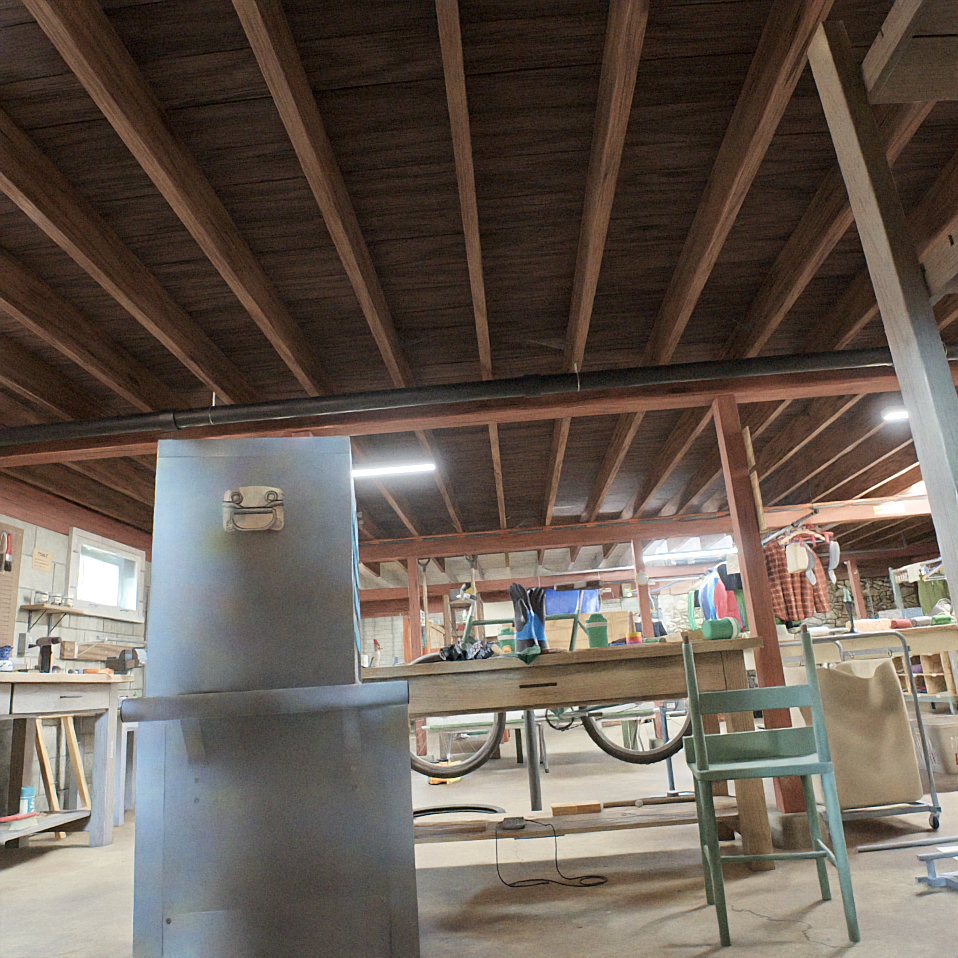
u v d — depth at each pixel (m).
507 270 2.710
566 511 6.814
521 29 1.678
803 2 1.485
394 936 0.814
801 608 6.567
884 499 6.449
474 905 2.323
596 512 6.098
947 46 1.003
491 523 7.088
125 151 1.951
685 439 4.378
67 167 1.986
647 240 2.579
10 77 1.669
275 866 0.818
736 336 3.292
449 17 1.431
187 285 2.635
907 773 2.813
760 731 2.103
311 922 0.807
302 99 1.698
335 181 2.027
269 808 0.835
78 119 1.823
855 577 9.512
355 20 1.619
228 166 2.052
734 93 1.913
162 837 0.806
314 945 0.800
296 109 1.638
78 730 4.370
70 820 3.492
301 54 1.698
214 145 1.963
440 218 2.372
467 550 6.681
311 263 2.567
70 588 4.520
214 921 0.791
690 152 2.137
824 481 6.002
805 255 2.489
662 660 2.641
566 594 9.330
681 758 5.604
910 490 6.749
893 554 9.543
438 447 4.688
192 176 1.982
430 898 2.435
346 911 0.816
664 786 4.367
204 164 2.034
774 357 3.059
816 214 2.372
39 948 2.082
